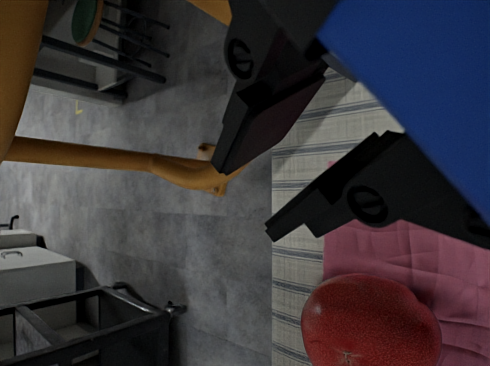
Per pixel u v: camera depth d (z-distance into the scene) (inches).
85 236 96.09
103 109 91.97
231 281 57.31
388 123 8.75
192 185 42.10
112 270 84.68
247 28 2.47
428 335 6.45
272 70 2.81
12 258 93.00
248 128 3.12
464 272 7.37
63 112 112.57
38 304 62.90
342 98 9.65
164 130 72.08
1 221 167.49
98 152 41.55
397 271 8.38
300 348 10.16
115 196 84.97
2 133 18.61
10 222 142.07
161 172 46.21
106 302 71.34
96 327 90.01
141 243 76.10
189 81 67.28
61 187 110.29
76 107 104.94
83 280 95.86
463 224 2.10
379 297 7.02
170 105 71.10
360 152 2.92
